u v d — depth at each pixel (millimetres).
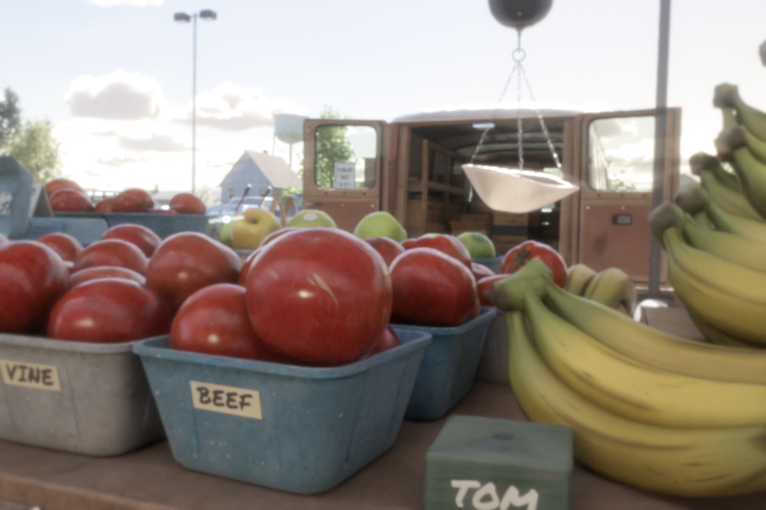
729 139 570
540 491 312
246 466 369
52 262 436
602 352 411
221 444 374
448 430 359
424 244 632
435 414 499
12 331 422
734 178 792
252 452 365
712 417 345
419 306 475
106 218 1215
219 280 464
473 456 321
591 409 407
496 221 6139
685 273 421
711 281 405
